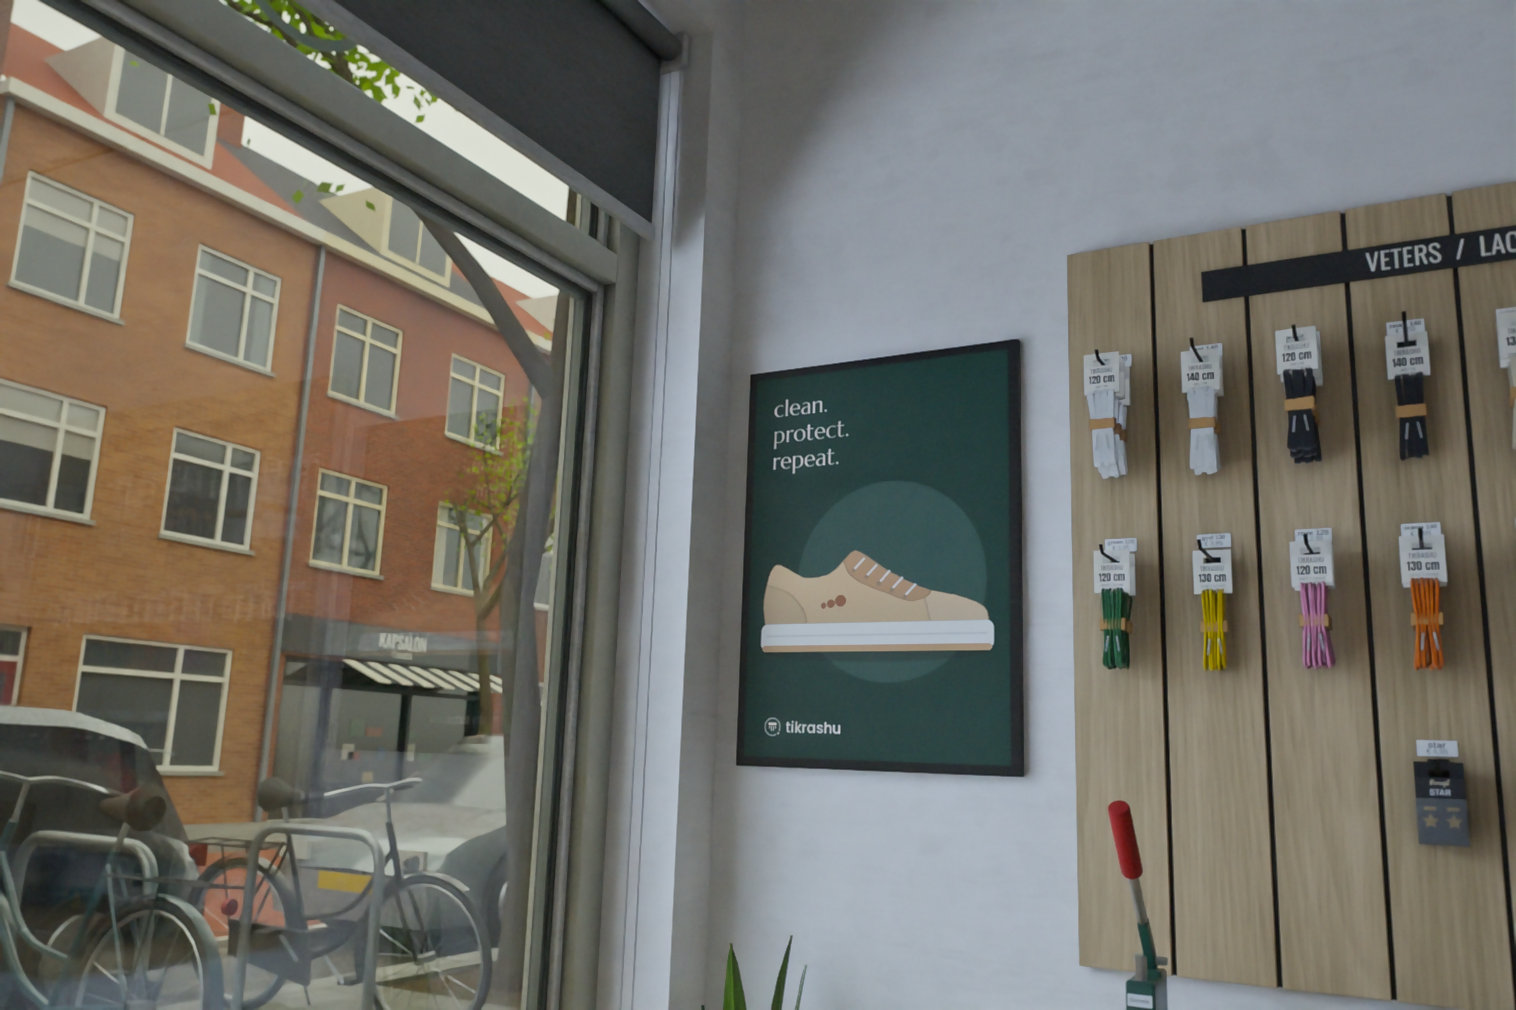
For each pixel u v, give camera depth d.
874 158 2.002
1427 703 1.457
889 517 1.848
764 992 1.814
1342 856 1.469
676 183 2.058
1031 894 1.656
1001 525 1.761
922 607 1.795
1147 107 1.792
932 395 1.853
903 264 1.938
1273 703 1.537
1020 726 1.692
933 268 1.911
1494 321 1.500
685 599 1.890
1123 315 1.728
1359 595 1.514
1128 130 1.799
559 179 1.812
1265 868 1.506
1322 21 1.693
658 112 2.108
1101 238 1.787
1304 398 1.495
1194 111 1.757
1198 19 1.780
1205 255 1.688
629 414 2.007
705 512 1.954
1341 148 1.648
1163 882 1.559
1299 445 1.488
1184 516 1.634
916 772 1.752
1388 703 1.476
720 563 1.985
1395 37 1.642
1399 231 1.573
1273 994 1.494
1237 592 1.583
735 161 2.122
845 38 2.076
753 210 2.100
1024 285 1.832
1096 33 1.854
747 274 2.080
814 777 1.842
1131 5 1.835
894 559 1.831
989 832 1.699
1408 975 1.413
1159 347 1.694
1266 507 1.586
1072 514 1.708
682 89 2.092
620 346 1.998
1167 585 1.627
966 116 1.935
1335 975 1.448
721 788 1.914
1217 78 1.750
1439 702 1.451
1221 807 1.543
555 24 1.829
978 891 1.691
